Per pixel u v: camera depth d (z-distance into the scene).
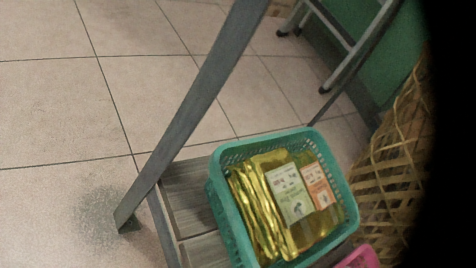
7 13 1.078
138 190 0.544
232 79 1.017
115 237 0.644
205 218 0.447
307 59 1.209
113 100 0.885
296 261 0.347
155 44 1.070
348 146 0.898
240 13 0.276
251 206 0.407
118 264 0.606
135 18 1.153
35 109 0.833
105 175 0.737
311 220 0.342
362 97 1.014
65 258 0.604
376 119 0.700
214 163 0.423
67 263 0.598
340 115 1.002
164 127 0.847
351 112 1.030
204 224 0.441
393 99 0.839
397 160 0.377
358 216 0.377
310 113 0.975
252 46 1.173
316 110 0.993
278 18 1.401
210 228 0.437
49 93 0.872
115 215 0.661
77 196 0.696
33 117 0.816
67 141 0.784
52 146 0.770
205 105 0.350
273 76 1.071
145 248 0.633
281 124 0.916
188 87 0.958
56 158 0.750
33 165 0.731
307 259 0.331
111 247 0.629
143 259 0.617
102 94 0.894
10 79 0.887
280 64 1.133
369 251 0.335
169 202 0.461
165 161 0.449
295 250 0.318
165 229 0.460
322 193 0.415
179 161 0.509
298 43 1.283
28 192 0.688
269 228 0.370
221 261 0.403
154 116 0.867
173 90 0.941
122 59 0.997
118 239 0.642
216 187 0.412
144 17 1.167
